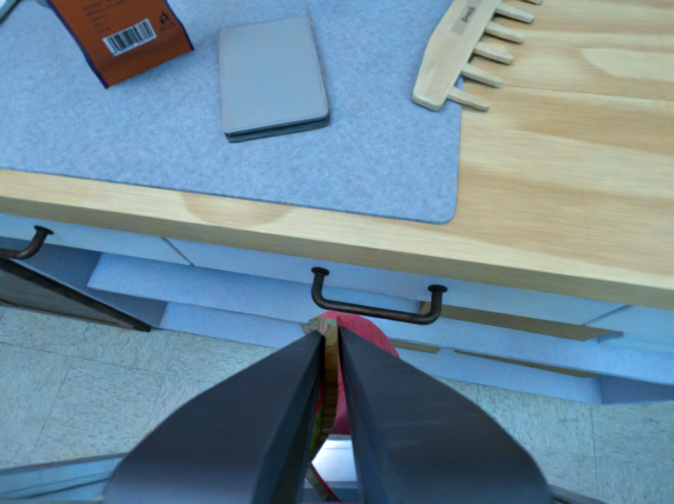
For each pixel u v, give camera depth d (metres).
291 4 0.322
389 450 0.054
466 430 0.058
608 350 0.673
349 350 0.098
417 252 0.227
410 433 0.058
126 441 1.049
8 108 0.289
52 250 0.685
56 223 0.366
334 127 0.264
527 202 0.236
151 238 0.357
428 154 0.251
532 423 1.016
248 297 0.749
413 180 0.243
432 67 0.271
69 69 0.303
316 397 0.107
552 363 0.669
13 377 1.138
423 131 0.259
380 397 0.070
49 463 0.399
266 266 0.371
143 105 0.282
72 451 1.046
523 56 0.288
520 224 0.231
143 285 0.771
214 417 0.062
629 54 0.284
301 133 0.263
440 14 0.307
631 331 0.356
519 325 0.667
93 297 0.815
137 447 0.053
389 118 0.265
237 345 1.143
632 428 0.998
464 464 0.050
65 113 0.283
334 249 0.242
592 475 0.960
